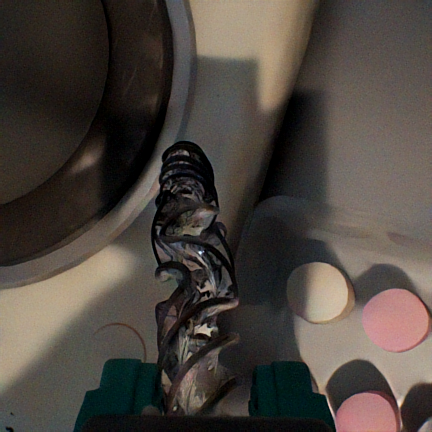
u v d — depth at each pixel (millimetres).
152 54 398
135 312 400
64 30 353
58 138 377
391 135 446
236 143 399
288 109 464
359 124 452
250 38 402
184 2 411
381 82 452
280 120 431
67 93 365
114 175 395
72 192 400
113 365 173
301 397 163
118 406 158
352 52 458
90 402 160
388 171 444
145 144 395
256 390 174
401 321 400
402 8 454
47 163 384
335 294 410
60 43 351
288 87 428
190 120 405
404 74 449
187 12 410
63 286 412
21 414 409
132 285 402
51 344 409
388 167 445
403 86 448
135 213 404
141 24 402
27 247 403
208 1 410
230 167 399
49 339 410
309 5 422
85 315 406
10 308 418
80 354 405
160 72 396
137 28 402
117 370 170
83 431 106
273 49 402
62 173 403
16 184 384
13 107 337
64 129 377
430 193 437
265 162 428
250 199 422
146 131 395
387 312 402
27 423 407
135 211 404
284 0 403
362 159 449
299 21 415
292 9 406
